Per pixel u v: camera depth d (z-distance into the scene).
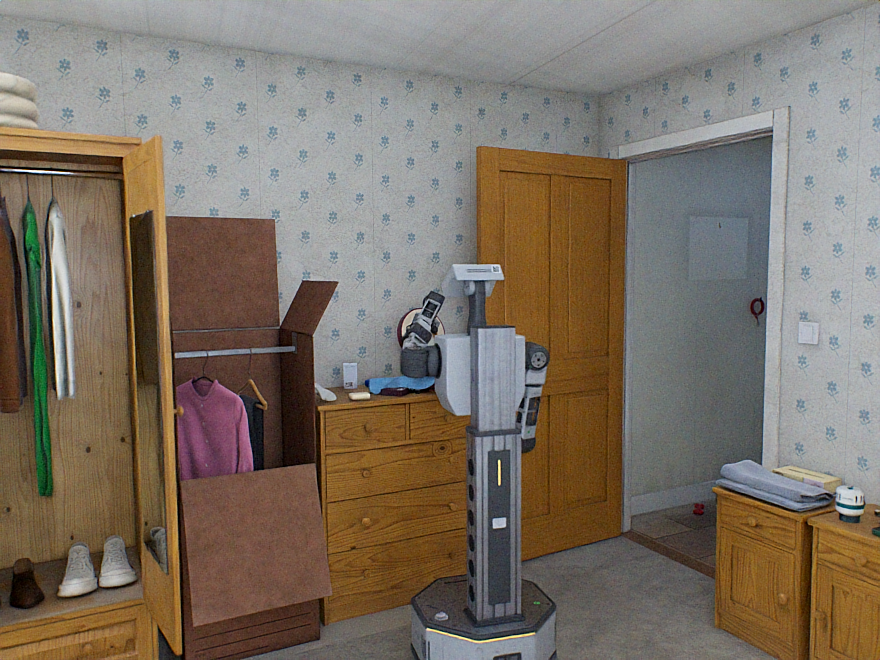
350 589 3.072
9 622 2.407
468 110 3.662
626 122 3.844
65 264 2.418
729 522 2.912
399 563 3.170
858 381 2.799
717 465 4.676
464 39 3.024
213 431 2.840
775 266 3.074
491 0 2.595
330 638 2.933
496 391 2.447
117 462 3.007
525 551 3.679
